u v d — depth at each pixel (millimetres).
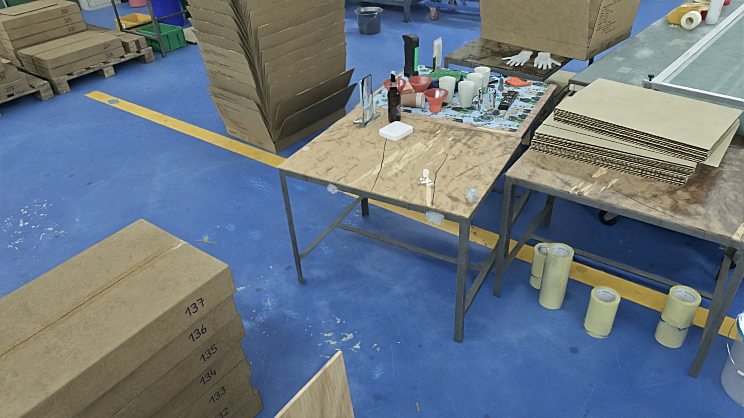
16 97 4494
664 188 1904
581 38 2911
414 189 1987
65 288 1491
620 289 2404
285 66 3364
